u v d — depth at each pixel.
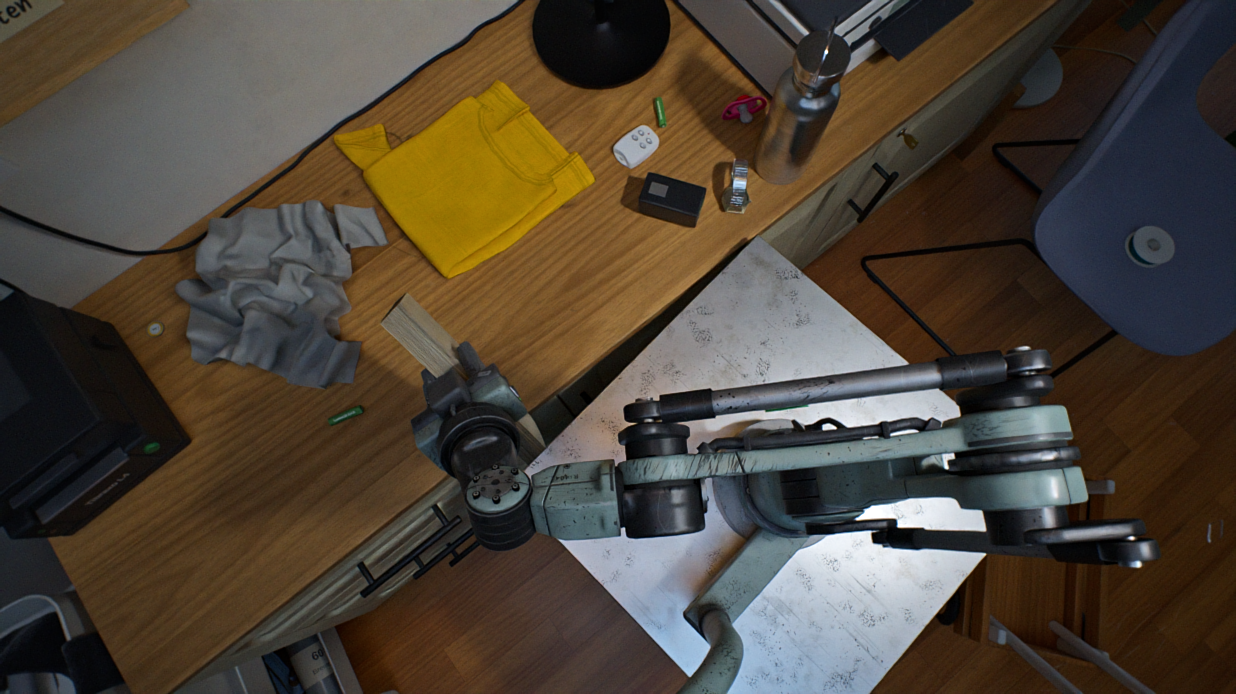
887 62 0.895
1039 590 1.406
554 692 1.460
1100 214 1.190
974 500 0.340
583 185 0.856
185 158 0.791
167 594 0.765
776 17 0.760
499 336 0.824
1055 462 0.326
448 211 0.854
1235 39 1.072
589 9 0.906
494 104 0.896
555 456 0.756
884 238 1.680
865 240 1.681
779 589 0.714
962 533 0.434
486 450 0.419
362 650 1.495
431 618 1.505
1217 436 1.537
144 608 0.763
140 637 0.755
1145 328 1.135
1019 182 1.703
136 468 0.759
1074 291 1.171
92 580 0.772
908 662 1.448
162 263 0.863
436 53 0.921
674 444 0.387
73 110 0.662
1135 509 1.506
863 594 0.710
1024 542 0.328
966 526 0.722
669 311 0.903
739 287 0.796
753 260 0.803
